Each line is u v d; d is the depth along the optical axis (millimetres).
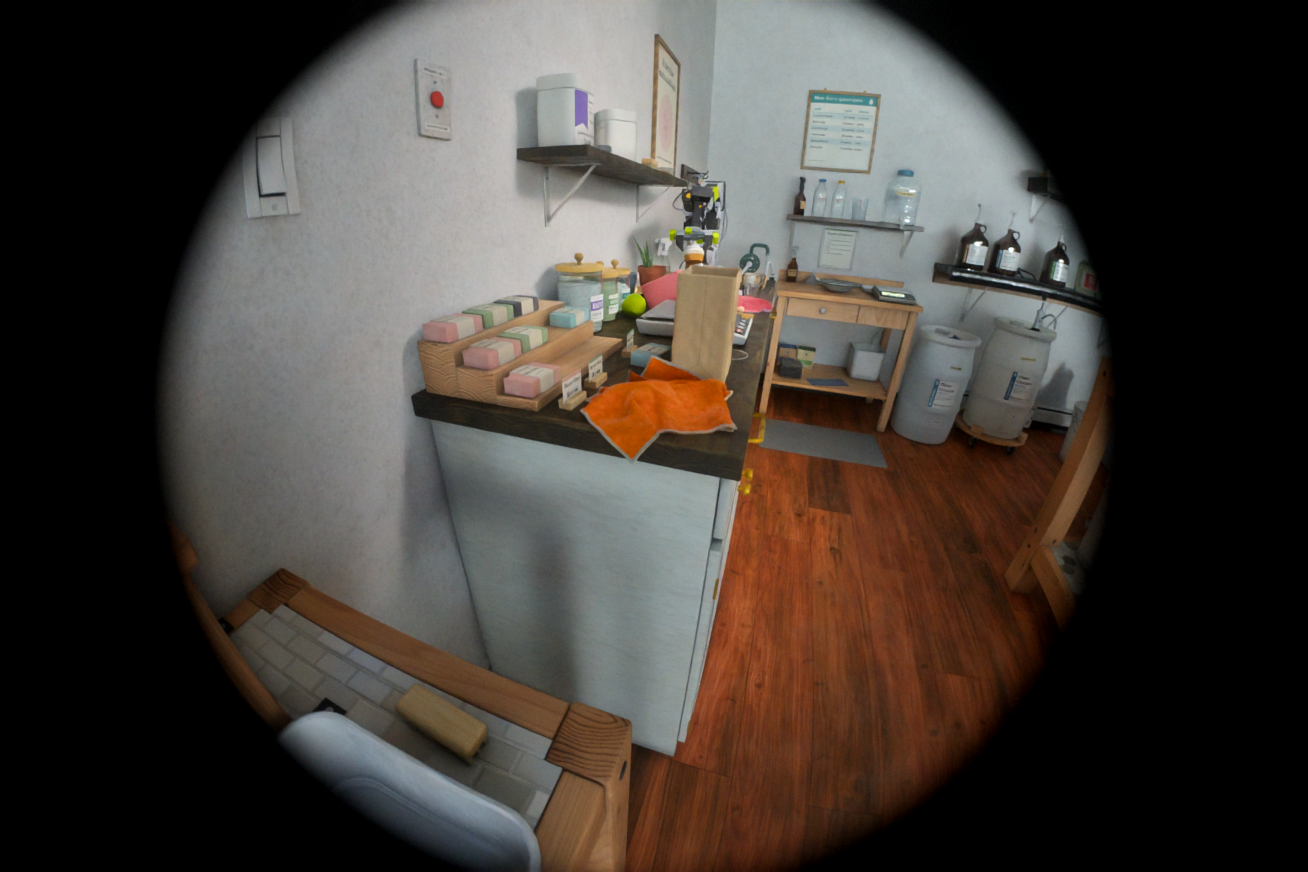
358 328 570
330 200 487
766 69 2357
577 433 604
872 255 2622
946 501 1920
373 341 599
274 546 489
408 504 721
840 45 2163
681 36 1723
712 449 550
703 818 832
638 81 1363
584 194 1153
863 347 2823
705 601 695
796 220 2685
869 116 2285
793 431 2535
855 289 2625
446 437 725
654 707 882
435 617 831
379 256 580
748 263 2508
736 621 1335
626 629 790
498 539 798
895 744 957
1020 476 2116
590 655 868
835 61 2215
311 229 473
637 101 1388
